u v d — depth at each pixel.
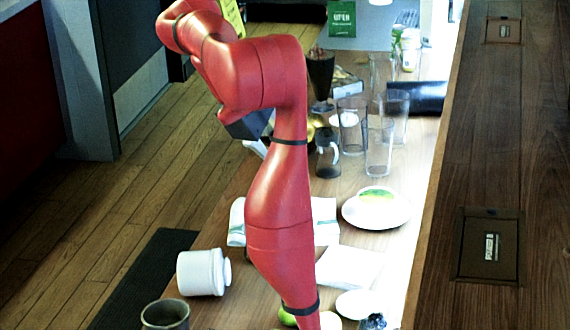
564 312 1.326
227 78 1.087
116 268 3.463
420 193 2.244
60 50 4.072
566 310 1.330
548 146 1.812
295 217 1.144
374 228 2.065
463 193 1.659
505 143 1.834
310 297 1.184
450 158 1.788
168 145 4.426
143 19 4.740
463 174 1.725
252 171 2.399
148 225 3.743
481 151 1.808
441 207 1.618
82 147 4.292
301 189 1.144
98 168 4.241
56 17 3.998
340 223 2.135
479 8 2.635
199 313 1.845
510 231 1.530
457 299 1.368
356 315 1.797
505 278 1.408
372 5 3.655
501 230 1.534
